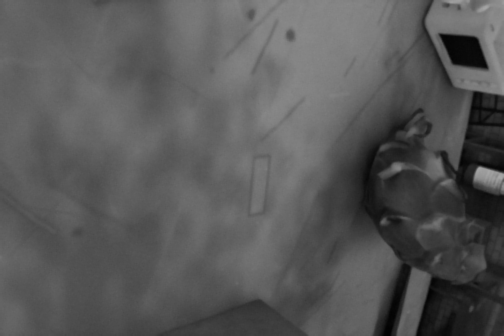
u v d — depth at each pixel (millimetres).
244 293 297
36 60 174
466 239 300
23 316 200
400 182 305
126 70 201
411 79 355
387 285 431
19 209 186
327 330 382
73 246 208
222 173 255
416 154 315
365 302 411
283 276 318
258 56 248
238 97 247
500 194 2311
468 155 2589
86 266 216
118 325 238
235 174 262
